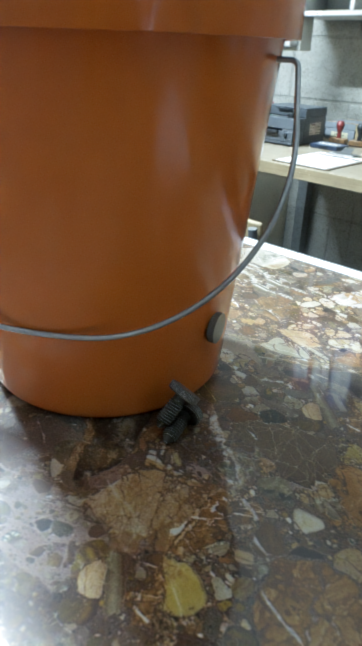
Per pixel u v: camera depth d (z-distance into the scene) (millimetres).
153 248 316
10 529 296
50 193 290
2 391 412
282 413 398
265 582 271
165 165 292
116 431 373
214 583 270
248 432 377
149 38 255
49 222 300
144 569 276
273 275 641
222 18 256
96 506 312
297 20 304
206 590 266
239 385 429
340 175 1263
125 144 278
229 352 475
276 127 1620
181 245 324
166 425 359
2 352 378
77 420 383
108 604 258
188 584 269
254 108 316
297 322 532
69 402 373
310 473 342
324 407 406
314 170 1307
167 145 286
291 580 273
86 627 247
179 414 370
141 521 303
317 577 275
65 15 235
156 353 361
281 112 1659
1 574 271
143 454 353
